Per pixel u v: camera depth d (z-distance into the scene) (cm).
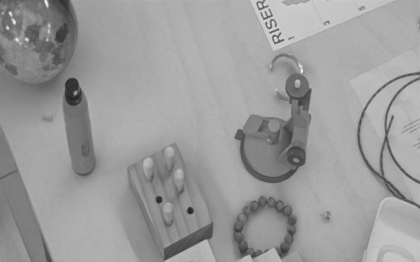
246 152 143.1
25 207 243.3
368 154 144.6
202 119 146.6
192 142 145.0
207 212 136.3
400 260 123.6
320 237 138.9
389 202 139.0
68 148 138.8
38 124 145.8
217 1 155.7
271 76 150.0
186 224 135.5
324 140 145.5
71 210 140.0
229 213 140.2
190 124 146.2
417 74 150.2
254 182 142.4
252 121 143.5
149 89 148.7
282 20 154.3
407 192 142.1
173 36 152.8
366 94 148.9
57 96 147.9
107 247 137.7
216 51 151.7
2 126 145.6
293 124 142.7
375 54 152.0
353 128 146.4
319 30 153.6
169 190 137.6
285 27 153.7
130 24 153.6
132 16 154.2
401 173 143.3
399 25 154.3
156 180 138.3
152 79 149.4
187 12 154.7
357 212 140.6
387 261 123.5
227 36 152.9
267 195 141.5
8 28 139.7
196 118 146.7
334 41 152.9
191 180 138.4
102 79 149.3
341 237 138.9
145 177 138.4
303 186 142.2
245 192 141.7
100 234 138.5
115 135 145.2
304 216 140.2
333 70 150.6
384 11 155.4
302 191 141.9
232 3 155.6
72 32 143.0
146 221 138.8
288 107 147.7
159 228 135.2
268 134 140.5
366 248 138.3
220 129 146.0
